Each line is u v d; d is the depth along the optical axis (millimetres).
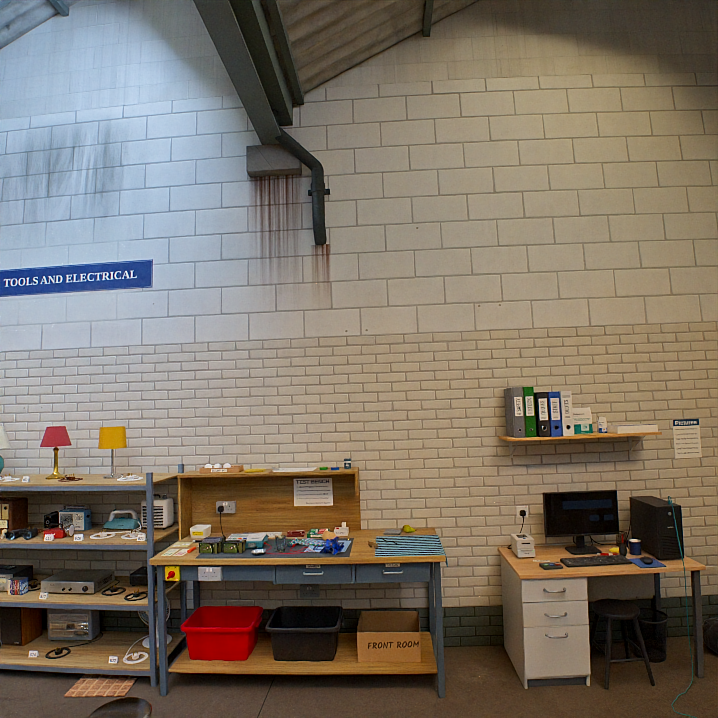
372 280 3868
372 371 3801
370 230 3906
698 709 2622
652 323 3718
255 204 3975
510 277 3811
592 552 3336
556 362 3732
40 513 3843
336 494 3706
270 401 3823
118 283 3976
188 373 3878
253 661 3177
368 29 3676
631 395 3678
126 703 2312
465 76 3984
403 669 3023
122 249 4006
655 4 3958
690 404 3645
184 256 3970
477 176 3900
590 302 3757
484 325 3786
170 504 3638
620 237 3792
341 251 3903
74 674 3268
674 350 3689
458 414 3735
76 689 3052
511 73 3965
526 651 2980
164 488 3805
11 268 4050
